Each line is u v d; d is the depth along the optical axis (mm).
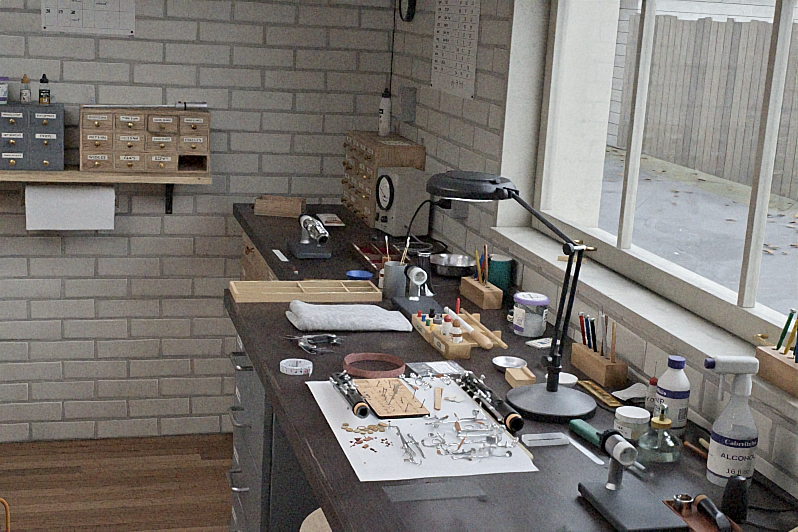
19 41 3806
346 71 4119
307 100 4103
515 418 2016
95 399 4150
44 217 3754
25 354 4044
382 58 4139
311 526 2344
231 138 4063
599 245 2751
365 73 4139
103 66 3893
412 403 2108
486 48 3214
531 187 3136
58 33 3833
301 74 4076
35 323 4028
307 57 4068
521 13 3016
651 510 1698
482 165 3243
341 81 4121
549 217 3038
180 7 3914
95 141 3777
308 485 2543
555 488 1803
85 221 3791
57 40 3835
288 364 2307
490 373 2349
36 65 3836
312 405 2103
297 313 2583
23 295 3996
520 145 3100
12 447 4061
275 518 2540
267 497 2536
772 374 1916
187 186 4059
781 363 1890
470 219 3339
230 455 4108
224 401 4279
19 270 3973
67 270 4018
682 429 2060
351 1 4064
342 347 2463
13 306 3997
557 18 2991
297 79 4076
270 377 2242
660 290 2467
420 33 3819
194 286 4150
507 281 2971
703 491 1826
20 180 3668
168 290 4128
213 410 4275
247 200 4129
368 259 3209
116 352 4128
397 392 2163
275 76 4053
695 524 1695
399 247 3449
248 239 3921
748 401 1977
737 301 2190
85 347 4096
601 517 1709
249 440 2694
